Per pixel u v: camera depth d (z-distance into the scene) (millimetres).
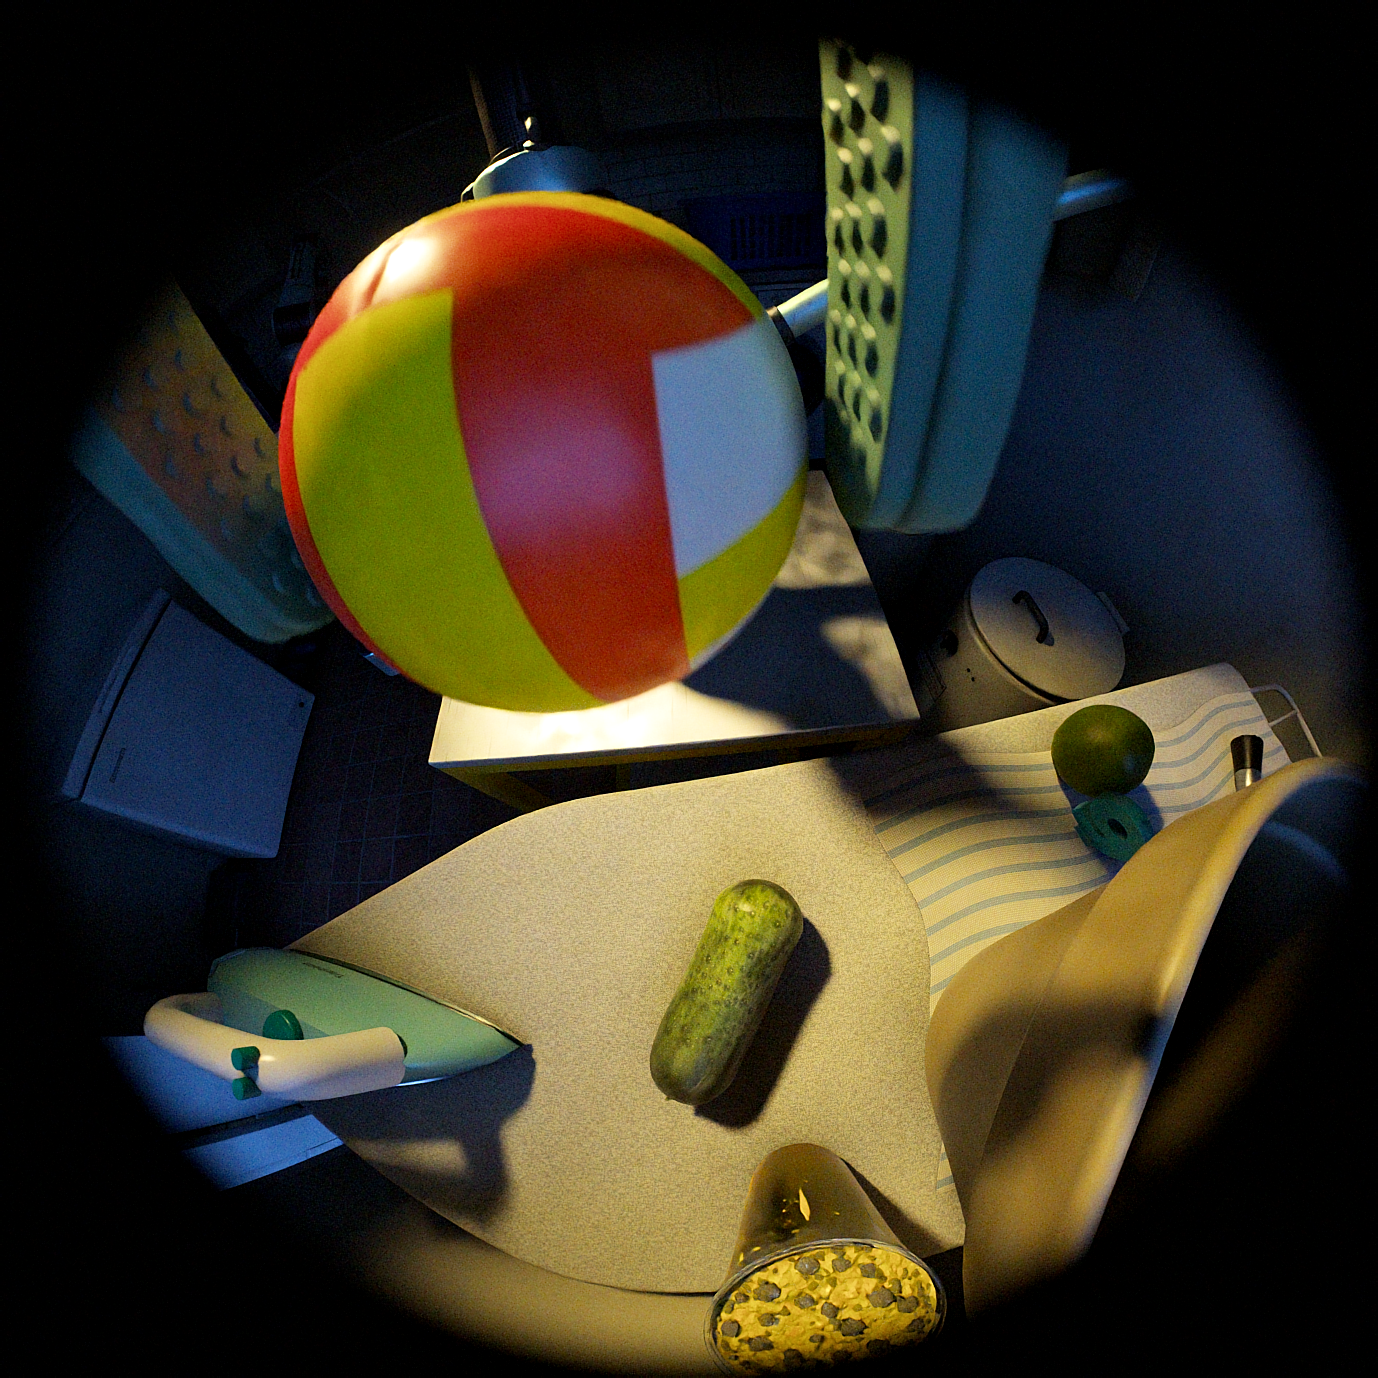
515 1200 171
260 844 1122
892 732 355
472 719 383
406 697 1499
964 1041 133
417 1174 177
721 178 1051
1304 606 274
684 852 282
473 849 298
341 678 1614
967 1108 101
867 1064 202
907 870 255
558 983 247
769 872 268
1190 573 463
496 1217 164
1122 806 188
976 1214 56
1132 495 539
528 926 267
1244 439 296
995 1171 59
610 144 891
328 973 225
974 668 668
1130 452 511
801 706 349
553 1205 170
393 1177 174
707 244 1028
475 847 298
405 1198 244
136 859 839
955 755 287
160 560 1047
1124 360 441
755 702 356
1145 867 83
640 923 262
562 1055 223
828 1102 194
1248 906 101
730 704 358
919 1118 179
